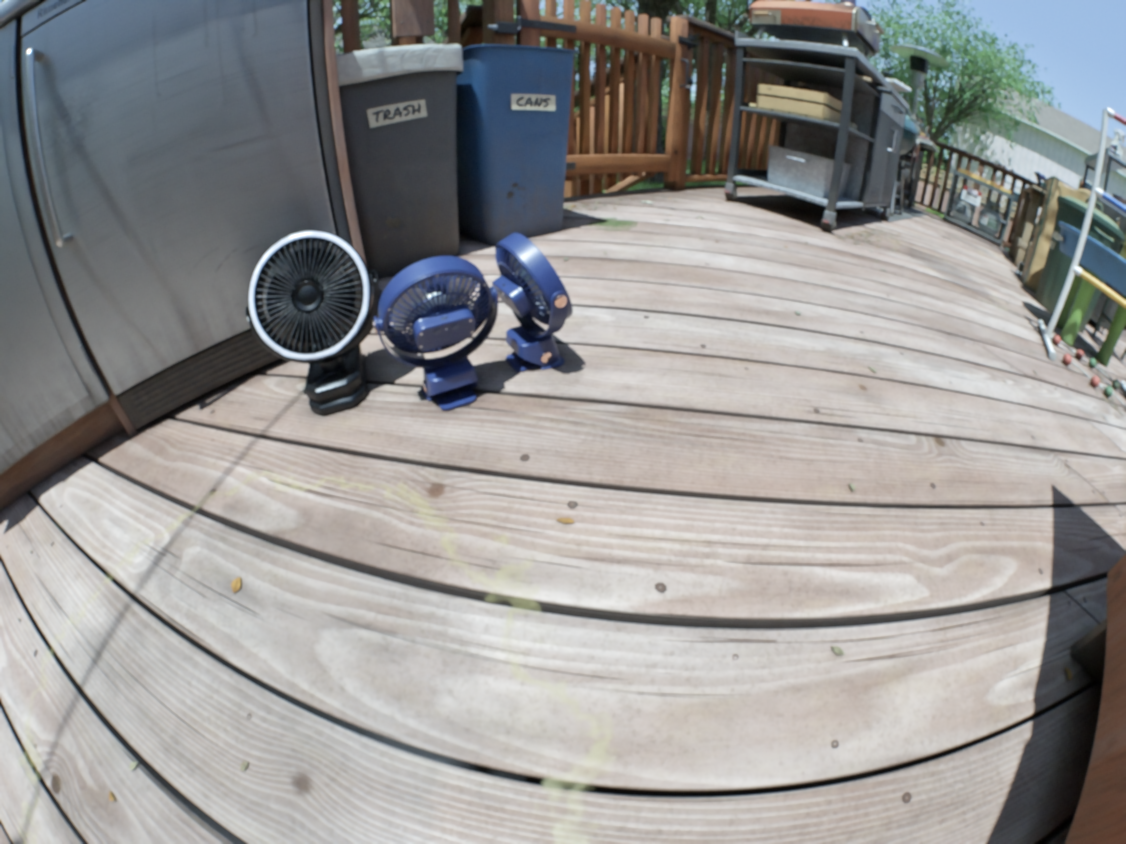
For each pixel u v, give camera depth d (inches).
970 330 34.96
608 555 16.36
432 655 12.95
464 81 35.70
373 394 24.97
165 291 19.33
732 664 12.46
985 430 21.30
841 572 14.82
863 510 17.23
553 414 23.27
